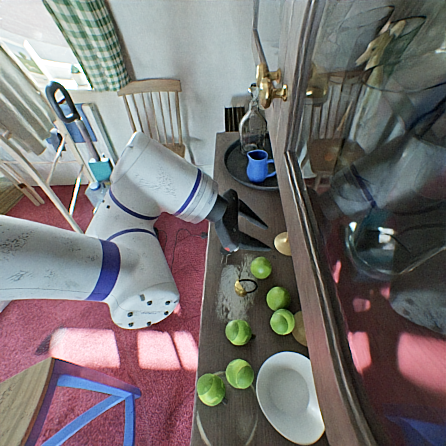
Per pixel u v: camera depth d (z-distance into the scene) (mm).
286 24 280
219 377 459
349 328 207
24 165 1118
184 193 412
